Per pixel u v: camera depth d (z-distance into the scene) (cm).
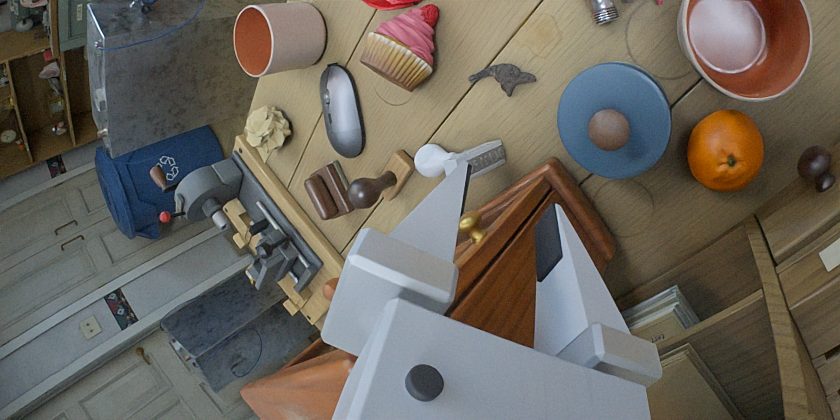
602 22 23.6
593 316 9.4
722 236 25.1
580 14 25.8
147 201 179.3
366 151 44.2
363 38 38.0
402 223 9.6
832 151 16.7
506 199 32.5
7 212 156.5
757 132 19.0
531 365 6.6
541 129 31.7
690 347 19.9
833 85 16.0
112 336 169.1
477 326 17.7
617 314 9.9
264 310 169.7
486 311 18.5
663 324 26.6
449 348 6.4
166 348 192.9
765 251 18.7
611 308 10.0
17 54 115.7
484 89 33.1
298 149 51.3
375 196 37.2
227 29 101.9
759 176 22.2
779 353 12.3
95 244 189.4
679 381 20.0
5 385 111.4
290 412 19.0
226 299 179.7
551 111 30.5
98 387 154.7
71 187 195.2
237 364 155.1
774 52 17.9
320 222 55.0
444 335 6.5
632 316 30.3
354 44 39.0
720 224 25.3
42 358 135.1
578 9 25.7
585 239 28.6
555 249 12.5
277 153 54.6
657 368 8.0
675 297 27.1
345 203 46.9
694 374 19.2
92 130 208.5
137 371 175.3
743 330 17.6
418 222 9.9
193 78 105.7
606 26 25.1
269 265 51.8
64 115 190.3
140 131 102.0
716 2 19.5
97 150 170.7
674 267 28.4
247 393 23.7
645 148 22.3
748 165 19.1
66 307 158.4
